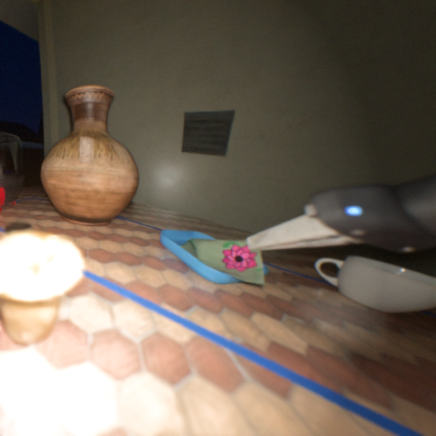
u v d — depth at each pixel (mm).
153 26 300
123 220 402
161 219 406
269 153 200
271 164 203
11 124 10134
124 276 188
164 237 239
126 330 115
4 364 101
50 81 862
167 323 107
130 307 139
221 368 53
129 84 515
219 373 51
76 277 77
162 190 596
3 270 82
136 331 111
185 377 60
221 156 333
